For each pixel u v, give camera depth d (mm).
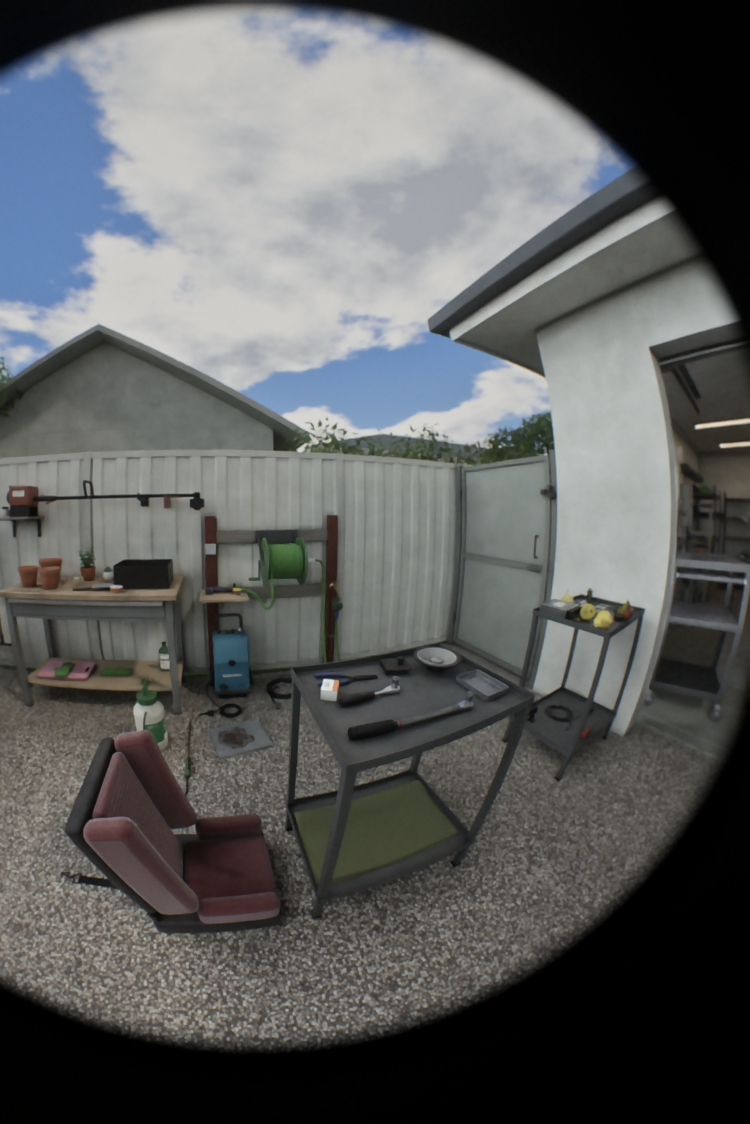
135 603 1725
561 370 1403
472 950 268
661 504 847
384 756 514
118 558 2226
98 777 623
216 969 355
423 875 638
